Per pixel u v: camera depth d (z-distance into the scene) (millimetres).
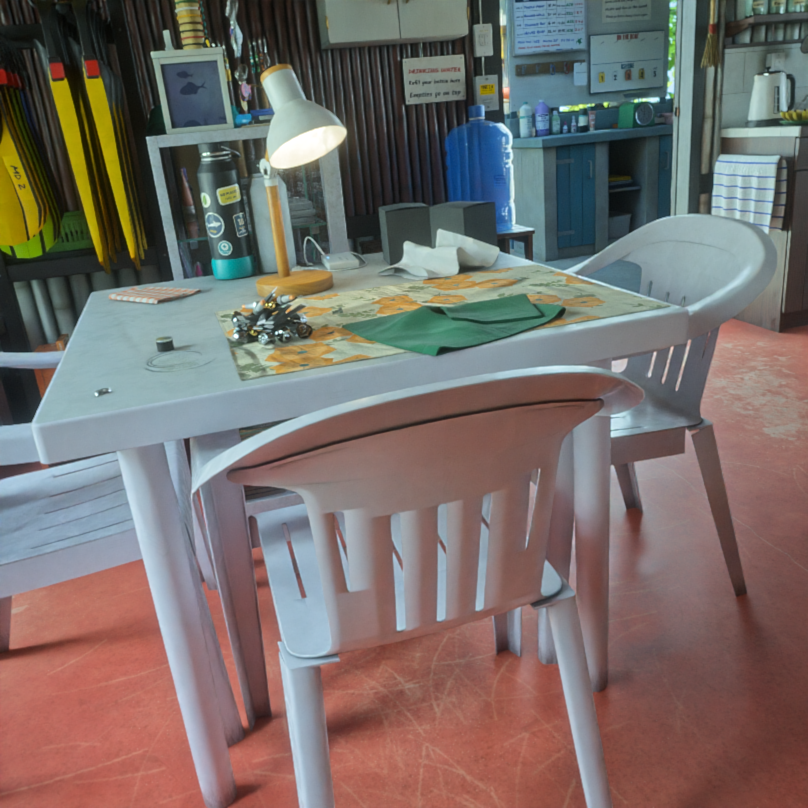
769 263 1368
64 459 904
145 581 1896
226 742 1218
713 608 1595
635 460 1471
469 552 888
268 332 1102
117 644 1664
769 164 3150
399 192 3221
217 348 1139
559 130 5616
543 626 1457
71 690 1534
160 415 922
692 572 1723
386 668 1511
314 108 1314
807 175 3118
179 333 1252
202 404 933
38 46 1970
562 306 1186
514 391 768
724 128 3479
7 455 1090
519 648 1498
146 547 1055
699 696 1365
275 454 749
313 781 938
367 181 3153
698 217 1597
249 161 1660
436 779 1245
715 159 3551
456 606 934
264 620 1698
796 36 3453
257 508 2061
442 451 789
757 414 2532
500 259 1629
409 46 3035
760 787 1175
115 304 1542
